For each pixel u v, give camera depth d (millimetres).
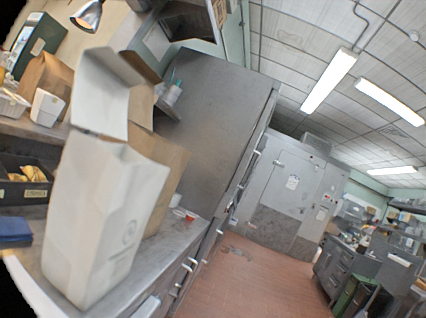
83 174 258
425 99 2033
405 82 2052
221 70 1362
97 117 331
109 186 249
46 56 629
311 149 4880
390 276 1326
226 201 1277
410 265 1172
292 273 3535
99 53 292
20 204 348
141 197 346
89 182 257
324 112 4284
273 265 3625
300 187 4781
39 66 618
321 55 2602
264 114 1317
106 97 357
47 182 440
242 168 1293
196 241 989
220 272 2568
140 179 318
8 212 294
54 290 230
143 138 501
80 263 242
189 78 1372
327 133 5358
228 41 2294
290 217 4724
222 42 2149
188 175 1307
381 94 2501
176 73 1384
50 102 577
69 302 231
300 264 4273
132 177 287
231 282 2409
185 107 1353
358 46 2044
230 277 2537
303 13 2019
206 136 1324
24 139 561
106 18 2406
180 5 1030
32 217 357
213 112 1337
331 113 4150
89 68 296
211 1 1039
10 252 214
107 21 2395
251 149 1301
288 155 4873
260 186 4880
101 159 256
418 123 2477
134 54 579
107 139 513
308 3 1834
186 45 1524
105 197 248
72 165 257
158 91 1020
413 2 1055
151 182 369
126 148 435
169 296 892
